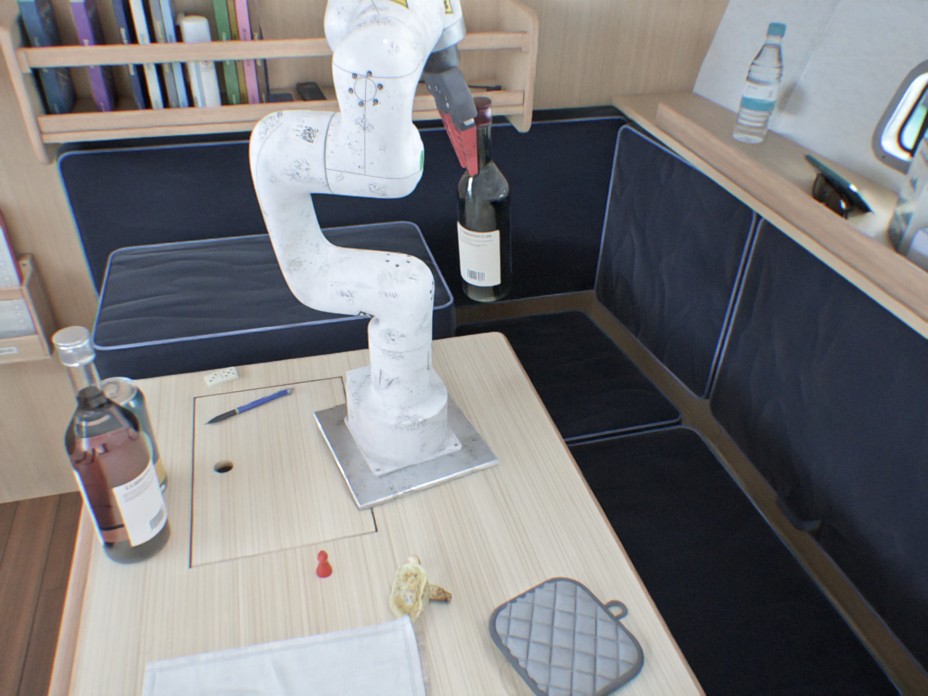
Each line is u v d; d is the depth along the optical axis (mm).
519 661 759
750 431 1400
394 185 721
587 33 1612
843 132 1396
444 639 801
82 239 1500
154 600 829
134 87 1303
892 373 1055
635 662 776
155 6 1229
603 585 864
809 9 1472
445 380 1168
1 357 1557
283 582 854
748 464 1542
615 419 1563
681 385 1729
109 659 771
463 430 1060
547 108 1686
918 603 1066
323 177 723
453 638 803
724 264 1405
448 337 1359
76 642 790
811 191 1291
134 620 808
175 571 862
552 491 982
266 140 717
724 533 1315
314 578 860
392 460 993
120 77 1415
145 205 1487
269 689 748
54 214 1526
